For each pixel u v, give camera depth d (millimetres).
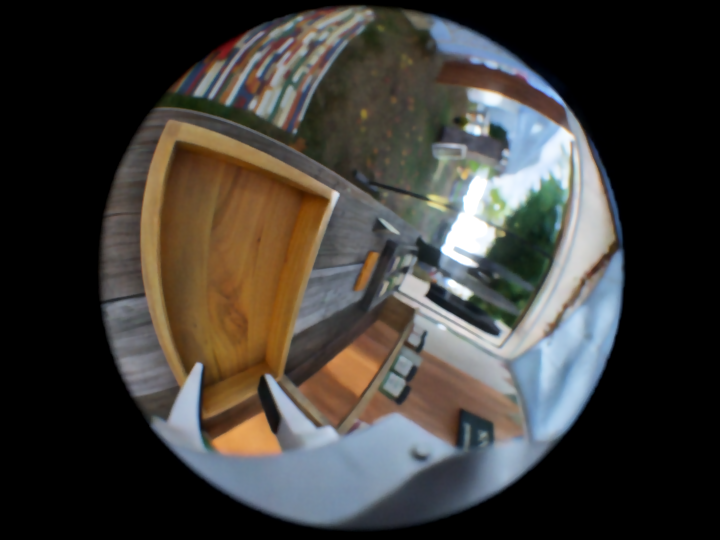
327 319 393
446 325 1475
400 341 531
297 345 327
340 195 227
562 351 634
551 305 934
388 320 958
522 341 1063
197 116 51
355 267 386
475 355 1184
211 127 66
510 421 482
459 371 875
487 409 590
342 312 455
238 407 225
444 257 4359
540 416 397
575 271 760
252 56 230
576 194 632
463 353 1171
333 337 494
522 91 610
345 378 631
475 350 1251
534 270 2122
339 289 371
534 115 1851
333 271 313
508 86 700
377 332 1049
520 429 400
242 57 201
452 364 987
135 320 55
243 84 327
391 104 1089
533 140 1589
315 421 229
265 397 57
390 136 1337
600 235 480
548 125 945
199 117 53
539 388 608
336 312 419
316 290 294
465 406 602
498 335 809
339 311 433
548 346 834
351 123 929
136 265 54
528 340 1066
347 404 510
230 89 302
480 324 857
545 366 709
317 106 675
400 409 544
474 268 4107
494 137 4322
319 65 485
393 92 1006
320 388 546
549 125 938
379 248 457
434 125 2025
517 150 2906
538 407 478
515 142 2861
